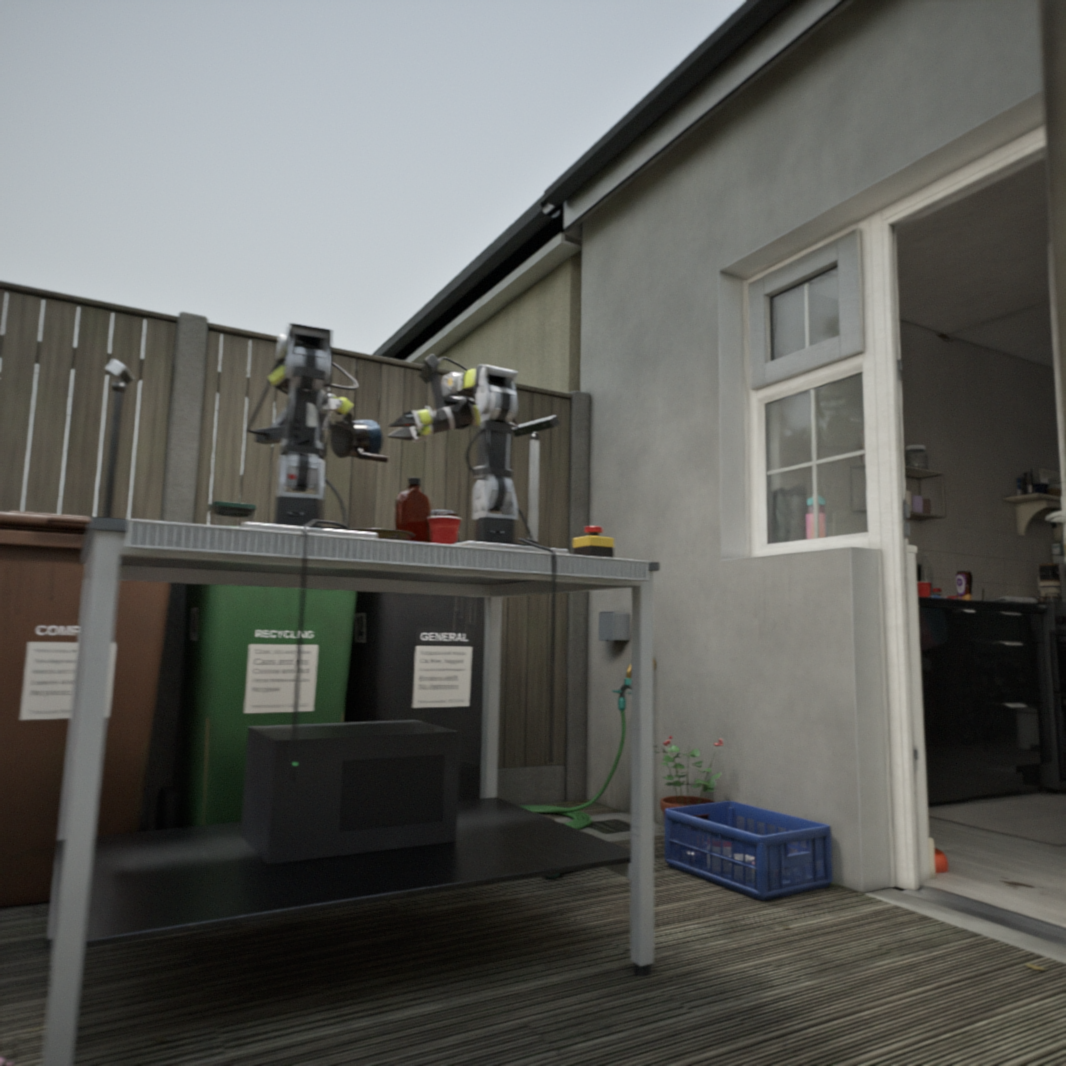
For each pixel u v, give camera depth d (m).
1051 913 2.152
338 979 1.642
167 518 2.783
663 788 3.067
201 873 1.570
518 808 2.207
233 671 2.310
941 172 2.384
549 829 1.973
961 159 2.320
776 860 2.222
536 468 2.258
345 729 1.873
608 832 2.921
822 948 1.868
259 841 1.704
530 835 1.910
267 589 2.373
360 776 1.742
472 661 2.702
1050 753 3.891
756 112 2.926
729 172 3.027
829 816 2.399
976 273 4.044
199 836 1.851
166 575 1.973
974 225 3.586
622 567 1.717
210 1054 1.349
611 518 3.516
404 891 1.483
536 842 1.847
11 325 2.636
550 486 3.604
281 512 1.495
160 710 2.711
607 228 3.739
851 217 2.639
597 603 3.557
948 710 3.533
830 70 2.637
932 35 2.317
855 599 2.395
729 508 2.933
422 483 3.296
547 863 1.678
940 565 4.566
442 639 2.653
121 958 1.739
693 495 3.052
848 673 2.380
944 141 2.253
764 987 1.646
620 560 1.716
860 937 1.938
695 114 3.058
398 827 1.773
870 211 2.601
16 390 2.623
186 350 2.871
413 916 2.012
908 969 1.761
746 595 2.767
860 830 2.303
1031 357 5.202
